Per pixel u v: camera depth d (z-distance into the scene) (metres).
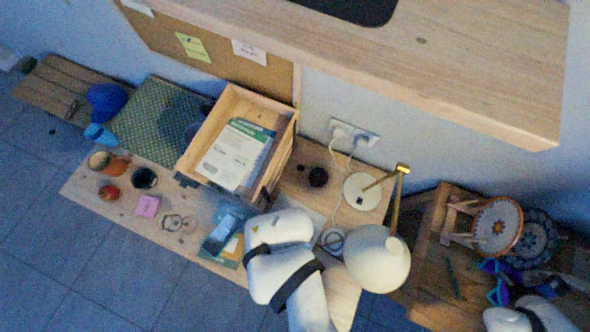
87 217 1.552
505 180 0.662
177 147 0.932
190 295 1.420
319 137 0.925
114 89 1.260
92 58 1.221
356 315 1.403
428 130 0.605
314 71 0.584
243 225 0.830
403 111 0.580
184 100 1.001
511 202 0.612
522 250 0.633
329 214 0.863
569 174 0.536
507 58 0.253
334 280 0.794
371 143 0.775
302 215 0.554
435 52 0.254
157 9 0.291
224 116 0.766
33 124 1.757
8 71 1.900
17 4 0.992
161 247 1.503
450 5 0.276
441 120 0.552
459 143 0.600
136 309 1.392
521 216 0.558
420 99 0.243
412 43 0.257
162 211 0.855
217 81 0.857
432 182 0.865
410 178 0.914
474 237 0.699
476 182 0.736
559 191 0.606
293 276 0.460
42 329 1.352
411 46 0.256
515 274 0.654
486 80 0.243
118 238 1.515
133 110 0.979
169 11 0.285
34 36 1.299
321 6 0.268
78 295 1.409
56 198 1.588
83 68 1.389
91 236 1.516
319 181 0.853
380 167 0.939
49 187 1.610
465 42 0.259
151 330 1.362
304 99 0.720
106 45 0.988
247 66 0.669
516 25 0.268
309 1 0.271
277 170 0.785
